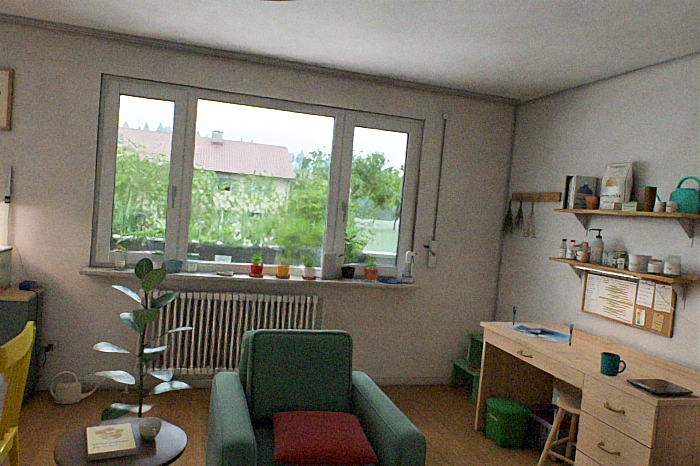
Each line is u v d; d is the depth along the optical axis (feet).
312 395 7.715
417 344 14.182
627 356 9.374
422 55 10.778
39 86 11.190
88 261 11.727
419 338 14.184
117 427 6.424
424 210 13.931
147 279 7.368
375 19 8.988
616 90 10.991
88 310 11.806
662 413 7.137
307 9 8.803
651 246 9.882
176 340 12.397
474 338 14.125
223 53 11.697
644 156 10.181
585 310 11.373
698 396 7.354
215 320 12.237
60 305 11.636
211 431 6.918
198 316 12.497
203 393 12.284
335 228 13.416
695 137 9.158
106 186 11.767
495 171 14.439
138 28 10.641
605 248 10.982
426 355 14.284
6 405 6.115
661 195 9.747
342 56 11.347
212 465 6.198
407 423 6.722
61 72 11.286
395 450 6.368
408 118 13.743
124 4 9.330
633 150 10.450
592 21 8.255
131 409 7.163
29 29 11.056
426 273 14.092
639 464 7.288
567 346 9.749
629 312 10.230
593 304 11.157
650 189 9.271
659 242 9.718
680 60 9.555
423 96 13.670
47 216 11.426
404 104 13.540
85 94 11.449
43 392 11.522
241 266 12.827
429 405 12.793
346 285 12.929
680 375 8.395
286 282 12.499
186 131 12.219
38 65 11.154
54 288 11.576
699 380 8.196
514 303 13.926
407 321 14.045
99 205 11.757
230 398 7.039
